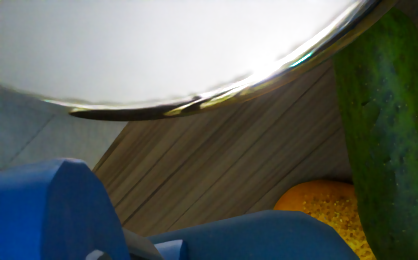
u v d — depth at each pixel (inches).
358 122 15.66
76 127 15.50
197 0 9.77
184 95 10.50
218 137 19.10
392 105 15.18
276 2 9.51
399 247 15.38
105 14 10.21
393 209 15.31
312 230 2.91
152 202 20.66
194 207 20.37
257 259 2.79
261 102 18.30
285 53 9.80
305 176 18.99
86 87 10.86
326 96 17.78
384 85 15.14
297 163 18.87
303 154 18.70
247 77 10.11
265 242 2.83
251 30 9.77
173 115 10.84
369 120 15.42
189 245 2.93
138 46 10.32
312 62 9.89
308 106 18.03
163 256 2.75
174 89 10.50
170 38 10.13
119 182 20.62
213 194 20.00
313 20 9.49
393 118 15.18
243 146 19.04
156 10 9.99
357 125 15.72
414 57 15.43
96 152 16.76
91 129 16.14
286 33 9.67
